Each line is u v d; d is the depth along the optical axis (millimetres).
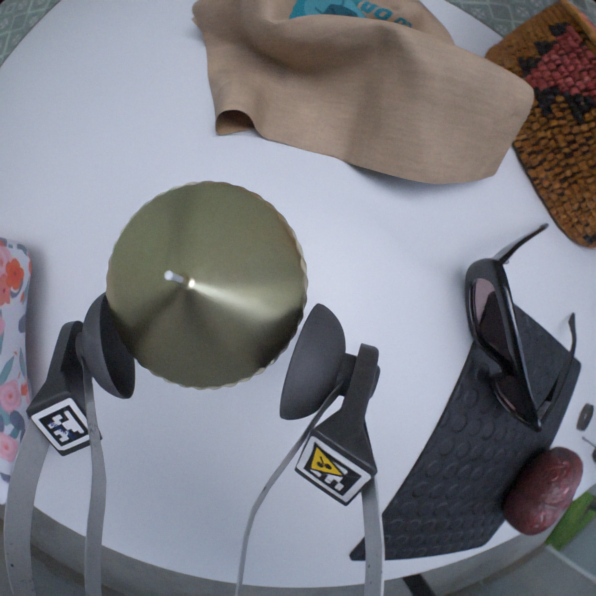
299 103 166
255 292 80
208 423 167
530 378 202
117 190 153
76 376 78
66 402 62
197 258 72
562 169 156
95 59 139
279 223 87
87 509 151
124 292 77
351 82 147
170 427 163
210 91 159
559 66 91
